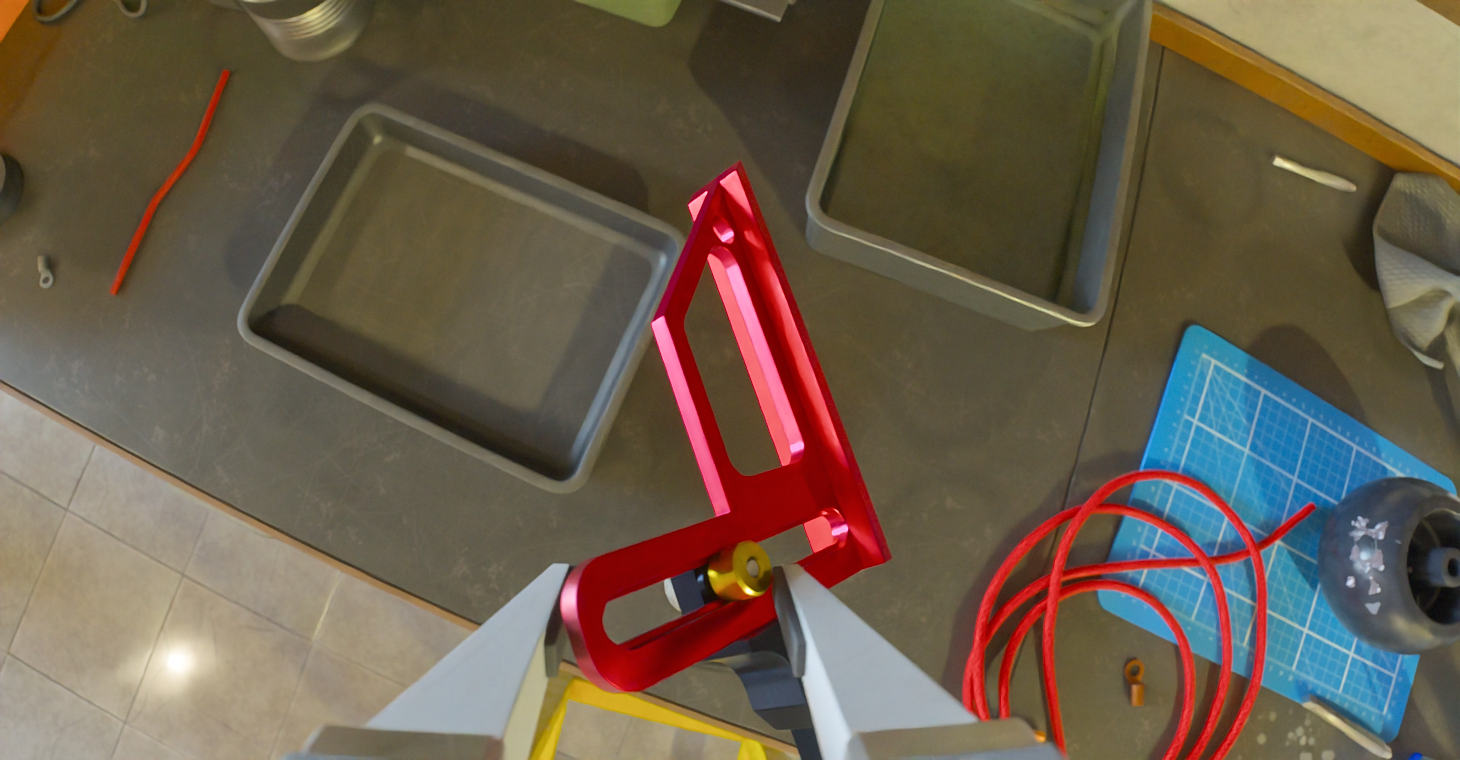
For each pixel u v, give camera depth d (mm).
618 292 482
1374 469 502
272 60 502
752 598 150
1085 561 473
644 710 1091
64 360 443
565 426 461
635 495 459
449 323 469
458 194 487
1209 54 555
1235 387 506
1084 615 465
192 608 1179
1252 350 517
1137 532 477
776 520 165
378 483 447
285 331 457
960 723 87
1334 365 521
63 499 1194
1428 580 415
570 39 524
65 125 479
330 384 429
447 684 97
